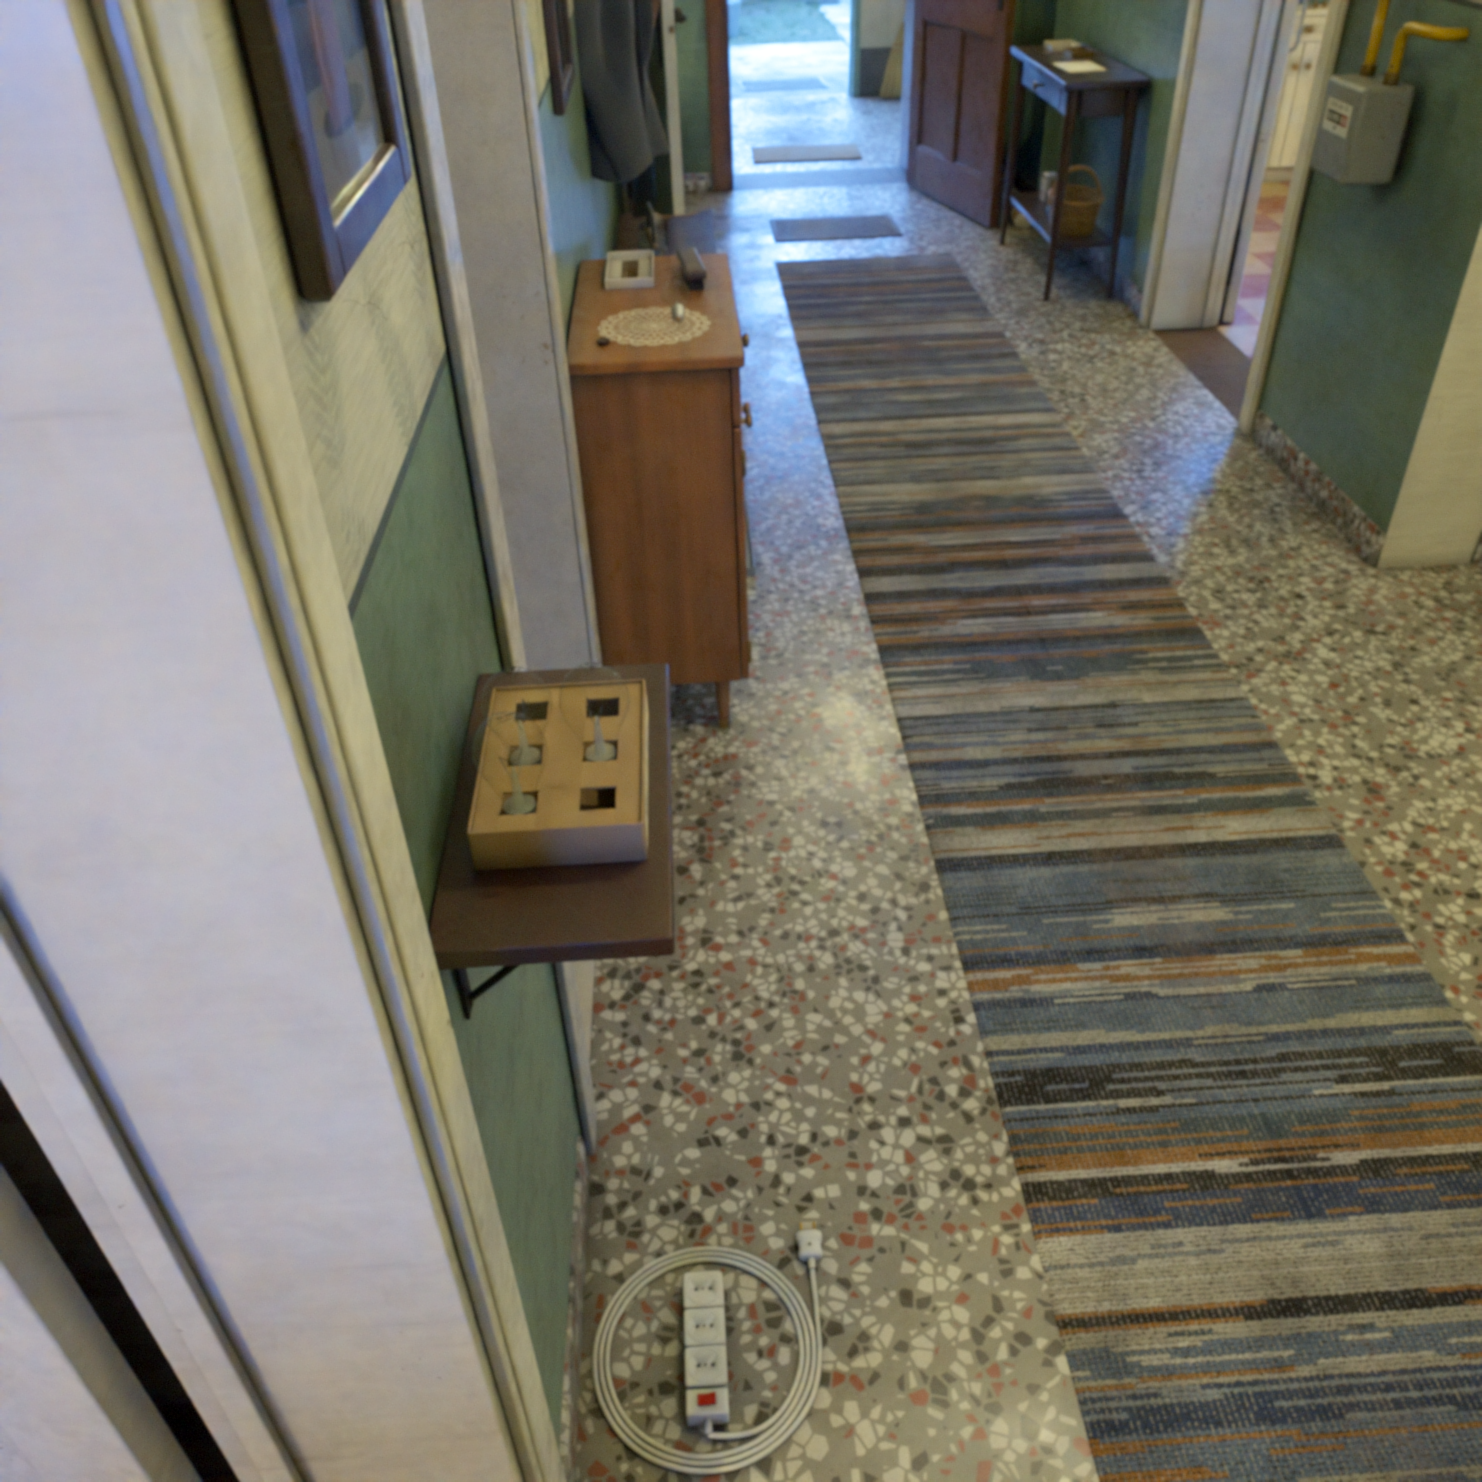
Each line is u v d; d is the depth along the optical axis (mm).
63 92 487
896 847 2478
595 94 3253
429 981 880
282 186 697
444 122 1916
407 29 1026
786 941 2283
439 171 1117
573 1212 1750
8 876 720
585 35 3153
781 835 2517
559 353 2141
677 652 2661
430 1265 977
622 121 3325
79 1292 975
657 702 1198
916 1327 1702
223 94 632
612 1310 1727
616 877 1004
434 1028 887
